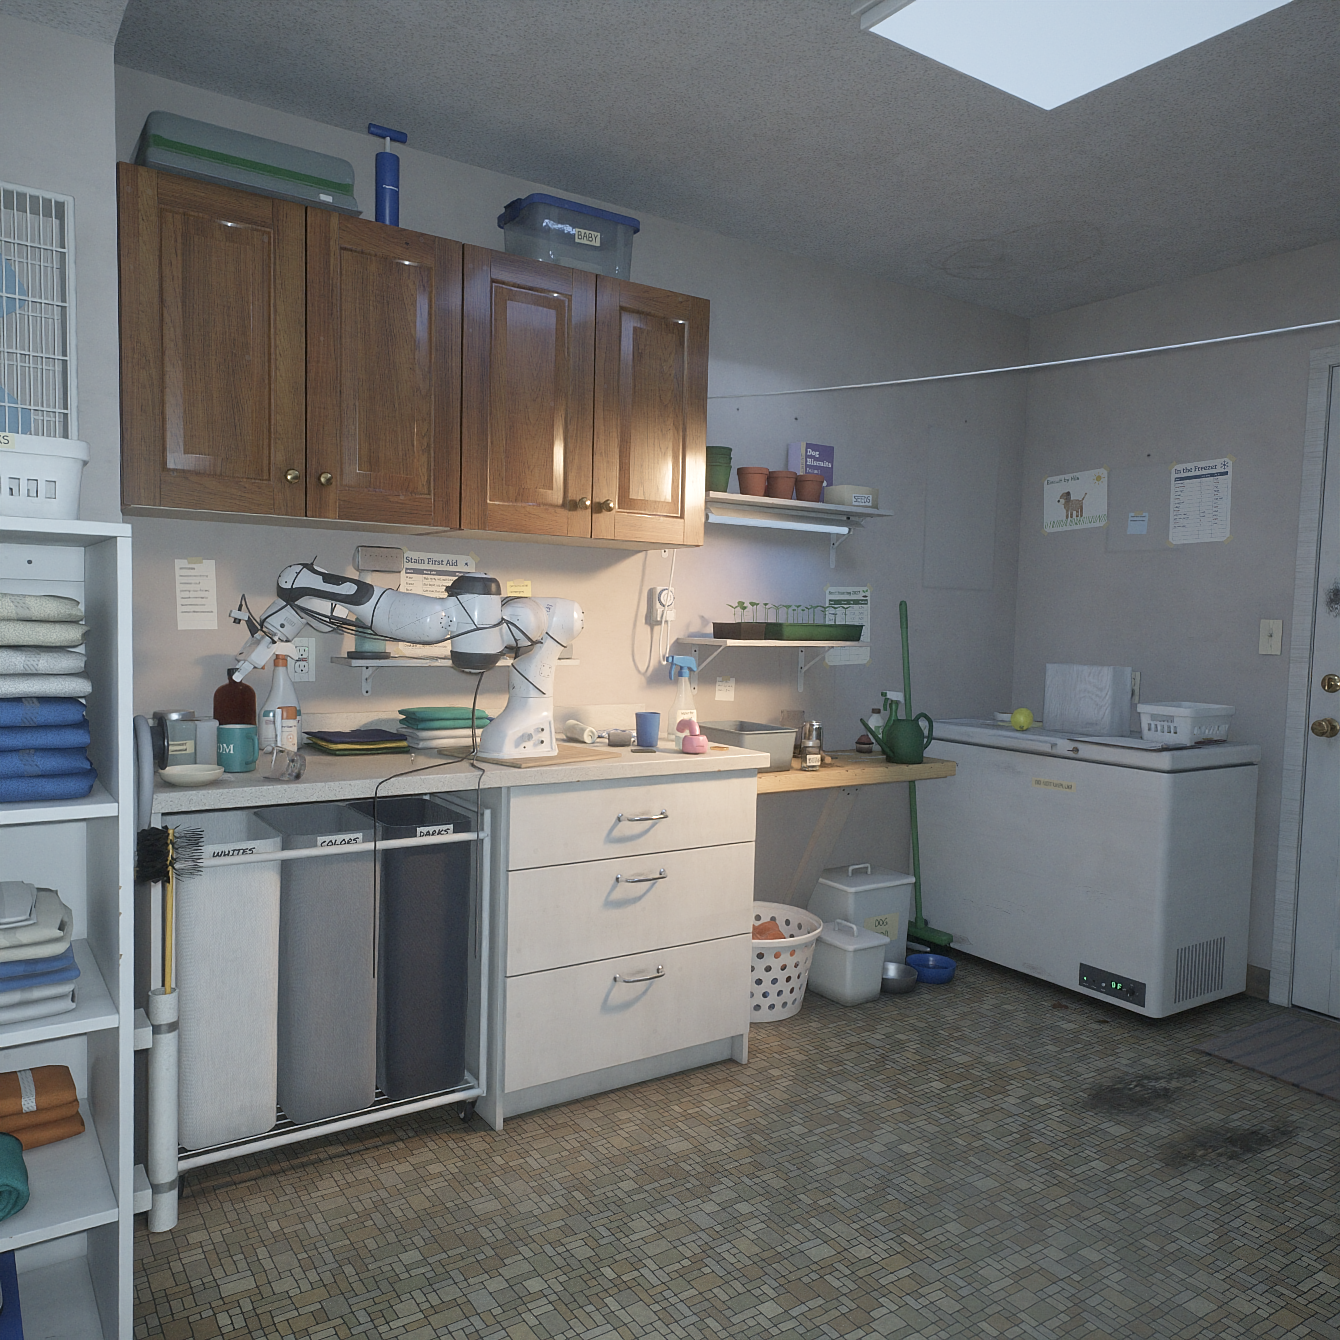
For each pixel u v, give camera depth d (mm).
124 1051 1578
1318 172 2889
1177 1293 1993
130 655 1546
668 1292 1948
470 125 2725
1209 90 2462
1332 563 3393
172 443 2308
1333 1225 2238
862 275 3795
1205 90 2463
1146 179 2952
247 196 2354
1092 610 4095
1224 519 3672
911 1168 2410
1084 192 3048
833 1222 2187
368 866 2367
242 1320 1848
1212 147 2750
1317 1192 2366
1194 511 3759
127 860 1562
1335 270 3378
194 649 2650
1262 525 3569
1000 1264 2062
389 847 2364
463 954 2513
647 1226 2154
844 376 3780
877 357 3862
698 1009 2818
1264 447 3560
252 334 2379
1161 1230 2196
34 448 1530
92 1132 1813
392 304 2548
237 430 2374
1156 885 3261
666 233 3330
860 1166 2412
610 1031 2668
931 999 3485
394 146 2843
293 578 2372
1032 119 2617
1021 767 3659
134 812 1725
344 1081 2375
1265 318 3554
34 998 1553
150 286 2260
